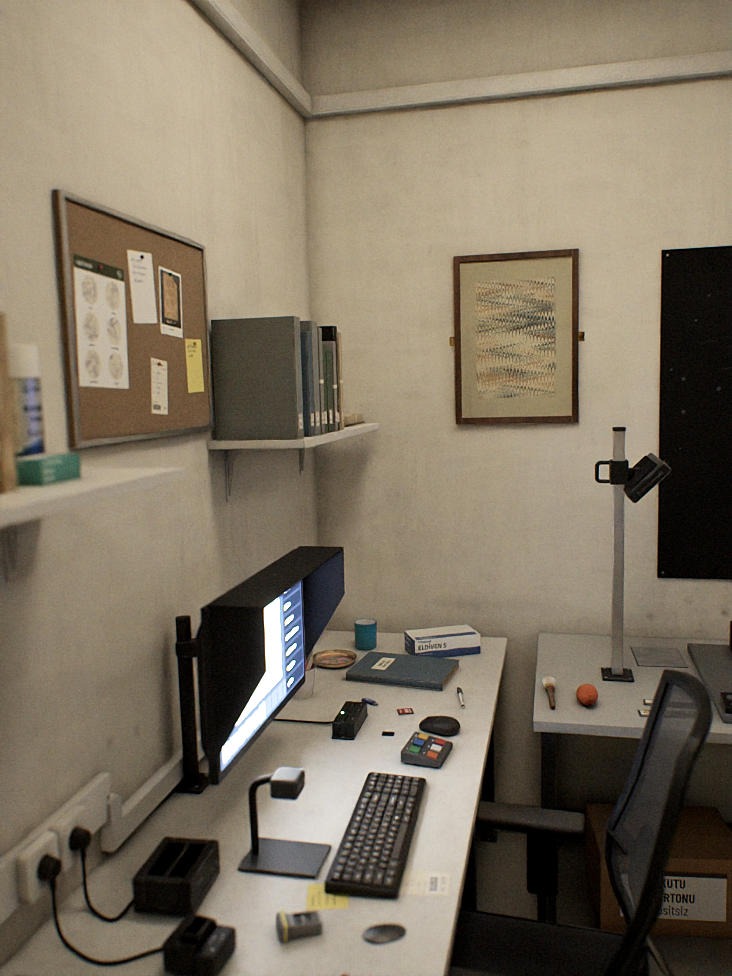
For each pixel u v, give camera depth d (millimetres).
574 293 2762
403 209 2876
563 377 2812
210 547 2120
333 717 2276
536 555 2913
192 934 1285
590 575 2879
